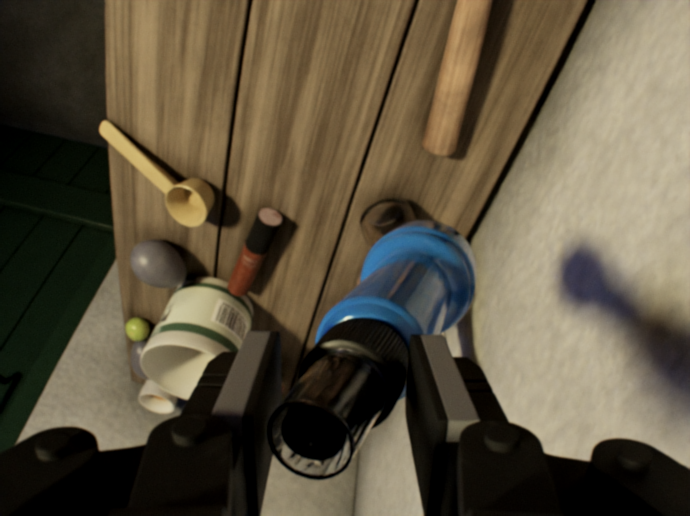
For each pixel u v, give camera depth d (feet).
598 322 1.075
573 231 1.280
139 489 0.195
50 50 4.399
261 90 1.668
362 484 2.829
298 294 2.334
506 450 0.226
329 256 2.155
